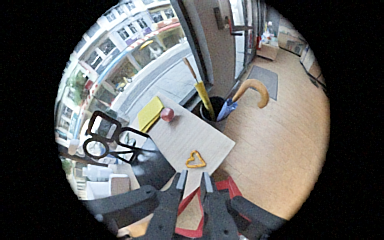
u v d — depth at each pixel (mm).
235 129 842
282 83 782
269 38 860
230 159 714
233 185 381
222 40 398
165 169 143
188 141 160
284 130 556
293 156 372
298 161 302
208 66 526
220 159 123
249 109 876
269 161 519
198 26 251
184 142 162
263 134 677
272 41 668
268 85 890
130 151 171
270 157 532
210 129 156
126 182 143
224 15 195
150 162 163
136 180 151
